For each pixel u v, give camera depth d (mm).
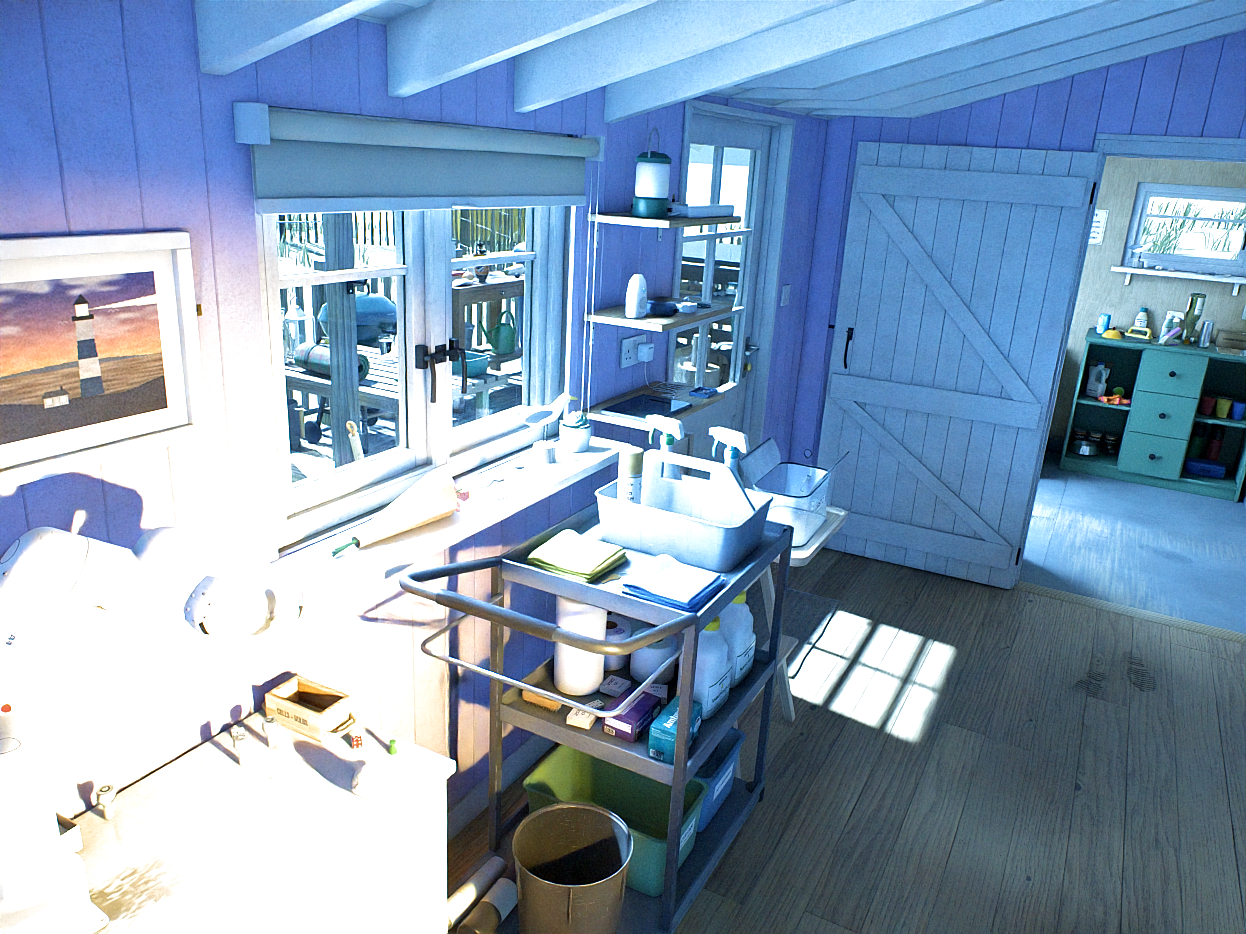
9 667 1202
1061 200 3584
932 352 3964
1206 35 3045
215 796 1495
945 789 2739
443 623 2209
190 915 1265
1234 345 5455
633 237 2660
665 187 2354
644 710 2036
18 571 1065
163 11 1311
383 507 1970
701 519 2143
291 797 1503
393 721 2112
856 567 4238
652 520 2068
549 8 1521
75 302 1276
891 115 3563
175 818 1442
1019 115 3638
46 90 1195
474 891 2008
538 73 2005
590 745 1969
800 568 4193
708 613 1808
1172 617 3923
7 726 1176
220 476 1555
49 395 1270
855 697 3190
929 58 2724
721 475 2089
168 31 1323
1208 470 5583
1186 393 5407
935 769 2828
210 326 1480
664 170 2336
